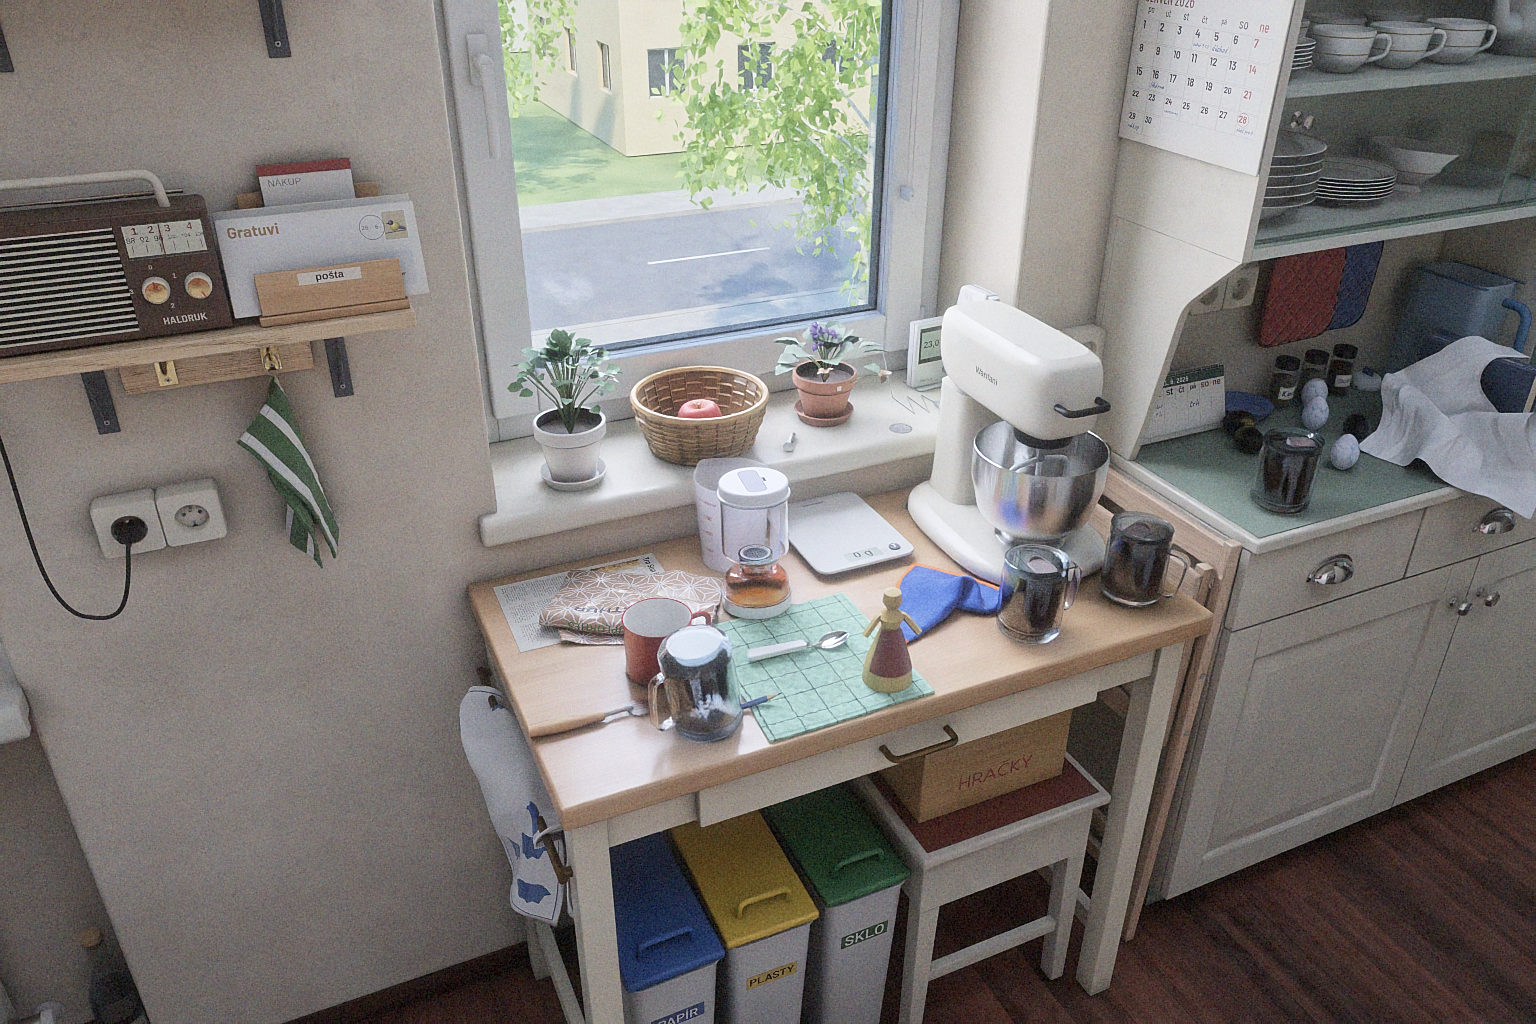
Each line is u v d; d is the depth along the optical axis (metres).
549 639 1.635
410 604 1.736
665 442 1.833
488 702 1.755
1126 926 2.205
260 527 1.587
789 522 1.892
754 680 1.550
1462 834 2.471
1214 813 2.136
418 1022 2.060
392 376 1.570
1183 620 1.686
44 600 1.510
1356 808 2.357
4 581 1.479
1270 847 2.279
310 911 1.913
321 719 1.761
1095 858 2.266
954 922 2.260
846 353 2.120
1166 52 1.760
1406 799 2.431
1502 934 2.241
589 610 1.656
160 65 1.301
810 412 1.994
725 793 1.473
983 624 1.674
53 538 1.480
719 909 1.755
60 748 1.609
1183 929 2.248
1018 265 1.932
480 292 1.787
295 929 1.917
